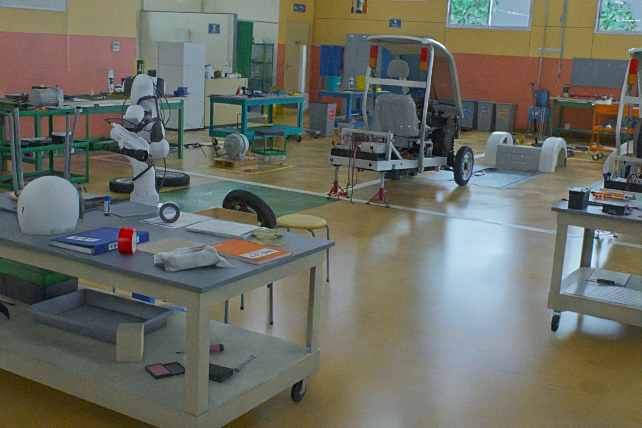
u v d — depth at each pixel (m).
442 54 8.970
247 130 12.080
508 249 6.625
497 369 4.109
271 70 17.496
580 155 13.137
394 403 3.655
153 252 3.167
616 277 5.042
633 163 7.806
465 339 4.511
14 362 3.411
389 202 8.351
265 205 6.265
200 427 2.932
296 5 17.683
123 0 11.637
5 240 3.275
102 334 3.554
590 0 15.220
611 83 15.227
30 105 7.695
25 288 3.983
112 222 3.647
